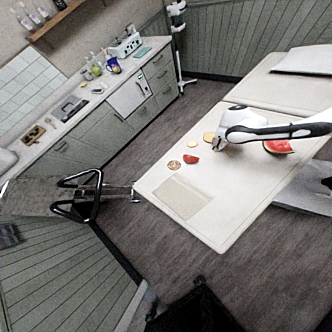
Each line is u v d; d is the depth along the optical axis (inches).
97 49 48.16
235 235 22.06
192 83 78.31
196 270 42.67
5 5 30.59
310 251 36.73
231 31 49.36
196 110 69.18
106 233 57.06
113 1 42.53
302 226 39.25
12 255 31.95
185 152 31.04
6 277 27.82
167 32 61.98
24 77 40.20
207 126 32.09
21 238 36.71
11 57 36.16
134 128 65.46
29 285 28.58
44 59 40.52
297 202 26.63
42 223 44.89
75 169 56.83
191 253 44.91
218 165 27.49
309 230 38.46
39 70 41.39
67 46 42.25
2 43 33.71
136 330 41.25
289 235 39.32
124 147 74.27
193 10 49.60
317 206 25.49
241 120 18.22
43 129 43.72
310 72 28.13
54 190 29.34
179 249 46.44
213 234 23.01
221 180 26.08
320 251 36.17
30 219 43.82
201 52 62.79
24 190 32.57
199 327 32.40
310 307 32.93
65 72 46.32
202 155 29.43
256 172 24.76
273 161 24.64
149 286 44.78
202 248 44.53
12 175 40.04
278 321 33.57
